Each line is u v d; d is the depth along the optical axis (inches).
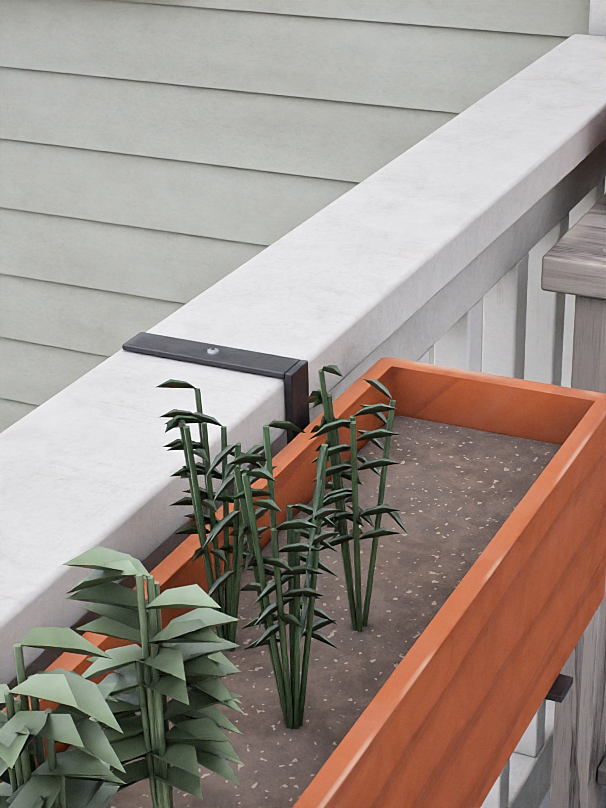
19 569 31.76
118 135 89.19
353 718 31.31
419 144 57.25
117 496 34.36
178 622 25.56
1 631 30.16
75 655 31.14
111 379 39.77
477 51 78.39
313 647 33.52
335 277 45.68
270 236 87.46
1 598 30.82
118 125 88.96
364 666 32.87
